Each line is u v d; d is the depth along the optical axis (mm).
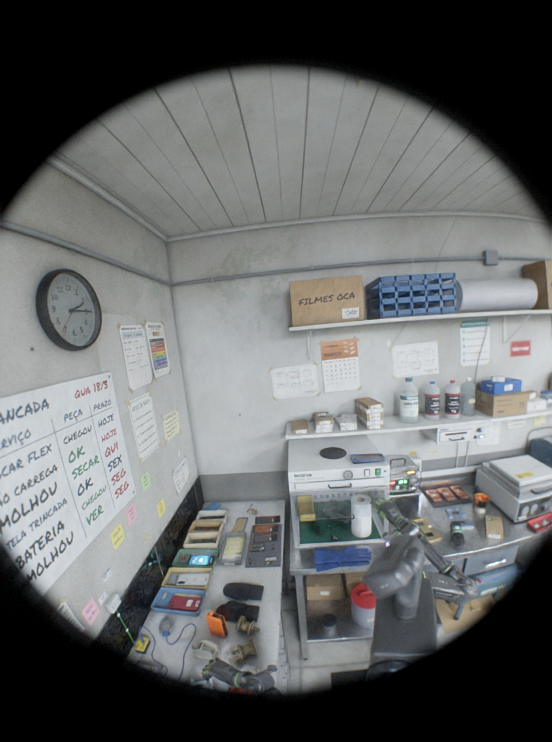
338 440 1722
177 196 1186
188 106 658
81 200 919
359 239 1626
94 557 857
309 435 1592
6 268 622
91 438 929
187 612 1072
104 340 1056
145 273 1373
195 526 1703
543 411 1495
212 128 777
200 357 1809
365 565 1283
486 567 1257
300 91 640
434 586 838
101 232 1049
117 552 984
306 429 1622
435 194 1321
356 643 1549
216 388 1838
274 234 1652
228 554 1448
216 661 770
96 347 1006
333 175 1131
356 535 1479
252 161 994
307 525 1620
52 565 667
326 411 1818
